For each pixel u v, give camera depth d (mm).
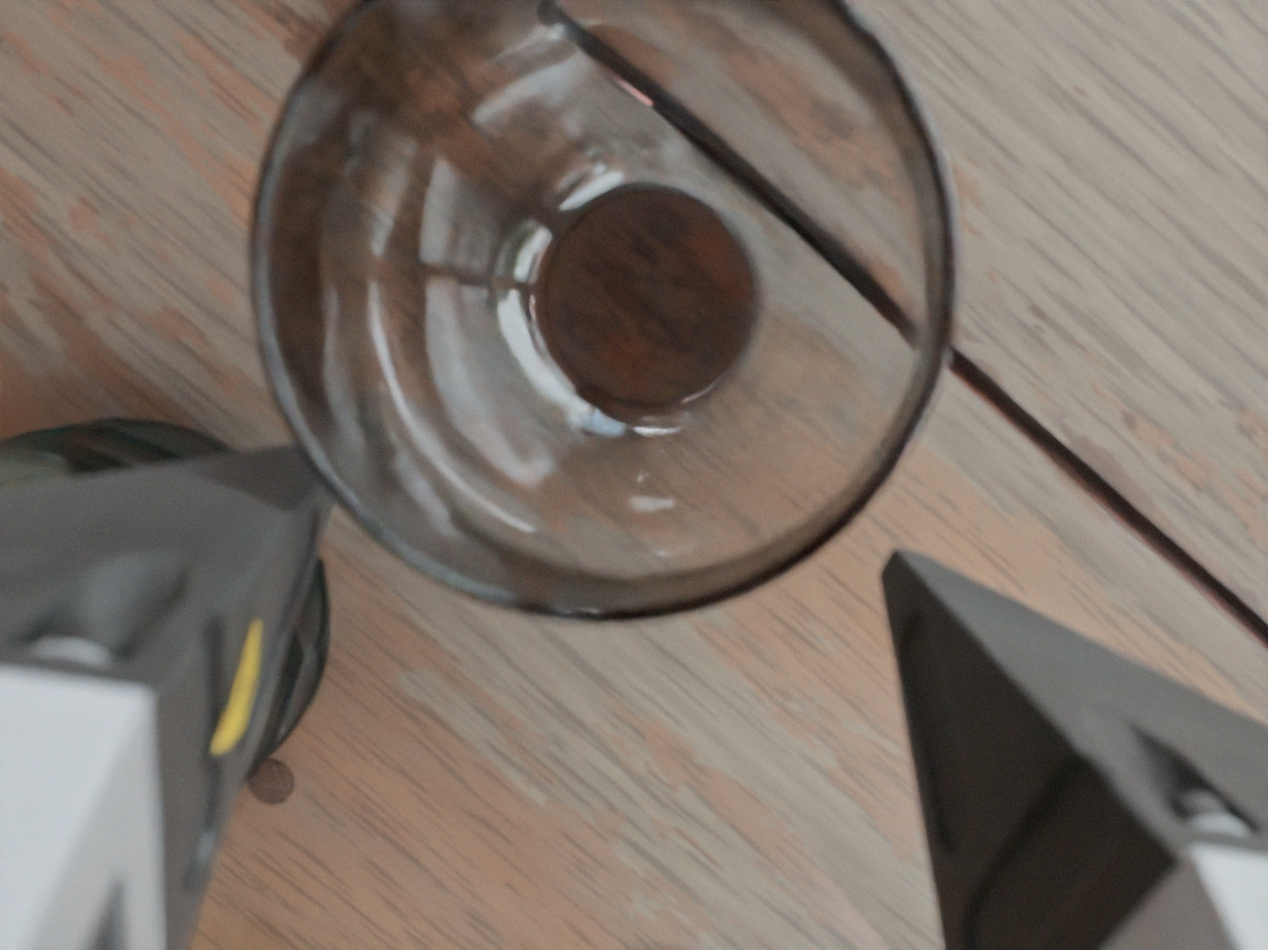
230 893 235
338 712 228
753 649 221
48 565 81
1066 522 214
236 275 216
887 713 222
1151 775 93
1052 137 204
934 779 115
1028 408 211
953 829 109
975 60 202
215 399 219
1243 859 74
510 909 232
